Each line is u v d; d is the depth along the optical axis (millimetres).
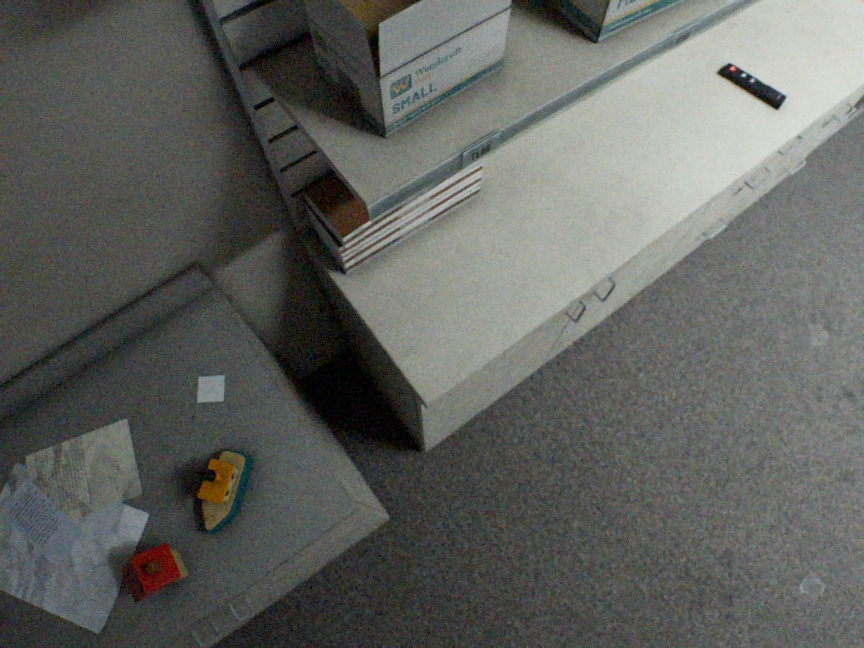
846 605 1581
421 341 1013
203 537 871
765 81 1297
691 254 2079
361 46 539
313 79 692
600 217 1125
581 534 1676
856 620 1562
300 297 1337
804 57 1339
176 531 874
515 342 1017
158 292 959
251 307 1229
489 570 1633
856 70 1327
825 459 1767
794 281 2039
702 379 1880
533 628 1568
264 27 674
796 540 1663
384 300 1045
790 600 1591
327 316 1518
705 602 1593
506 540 1668
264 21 667
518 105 677
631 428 1810
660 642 1550
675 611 1584
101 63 592
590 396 1853
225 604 843
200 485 905
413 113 650
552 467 1758
